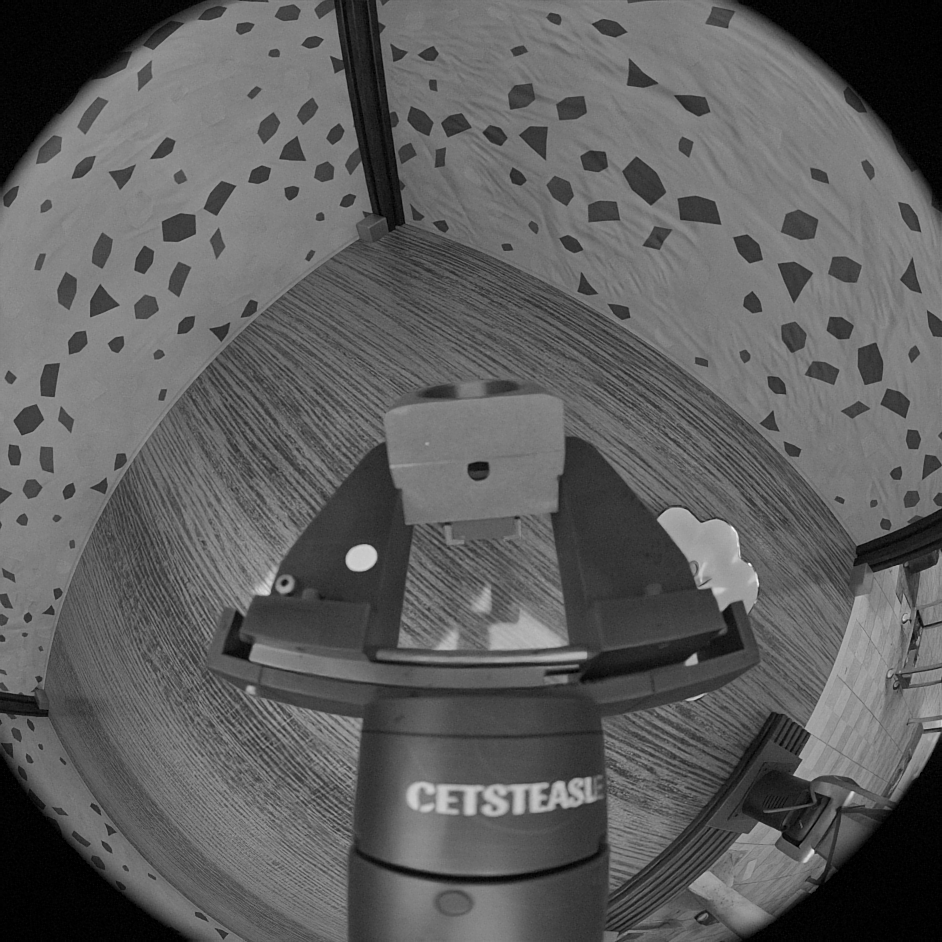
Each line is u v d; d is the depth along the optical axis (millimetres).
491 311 464
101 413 310
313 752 279
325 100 270
